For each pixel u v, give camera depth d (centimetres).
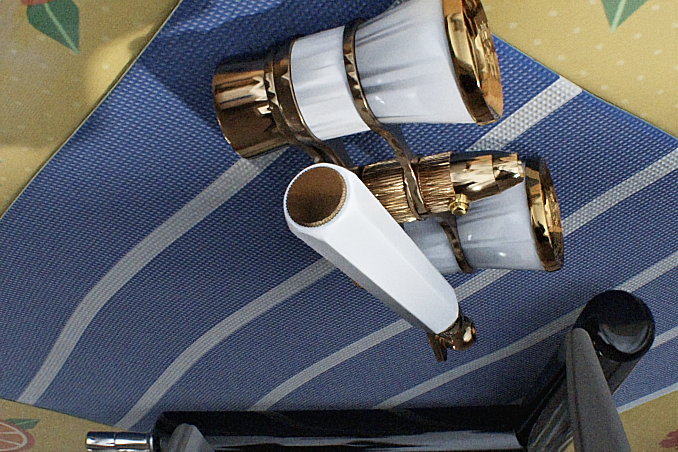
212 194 23.2
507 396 35.7
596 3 17.7
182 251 25.6
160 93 19.7
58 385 34.1
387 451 34.1
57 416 37.3
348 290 27.8
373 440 34.1
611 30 18.3
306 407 36.2
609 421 10.4
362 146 21.6
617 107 20.4
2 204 23.5
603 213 24.3
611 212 24.2
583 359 11.5
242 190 23.1
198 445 14.5
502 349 31.6
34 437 39.8
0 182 22.6
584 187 23.2
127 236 24.8
